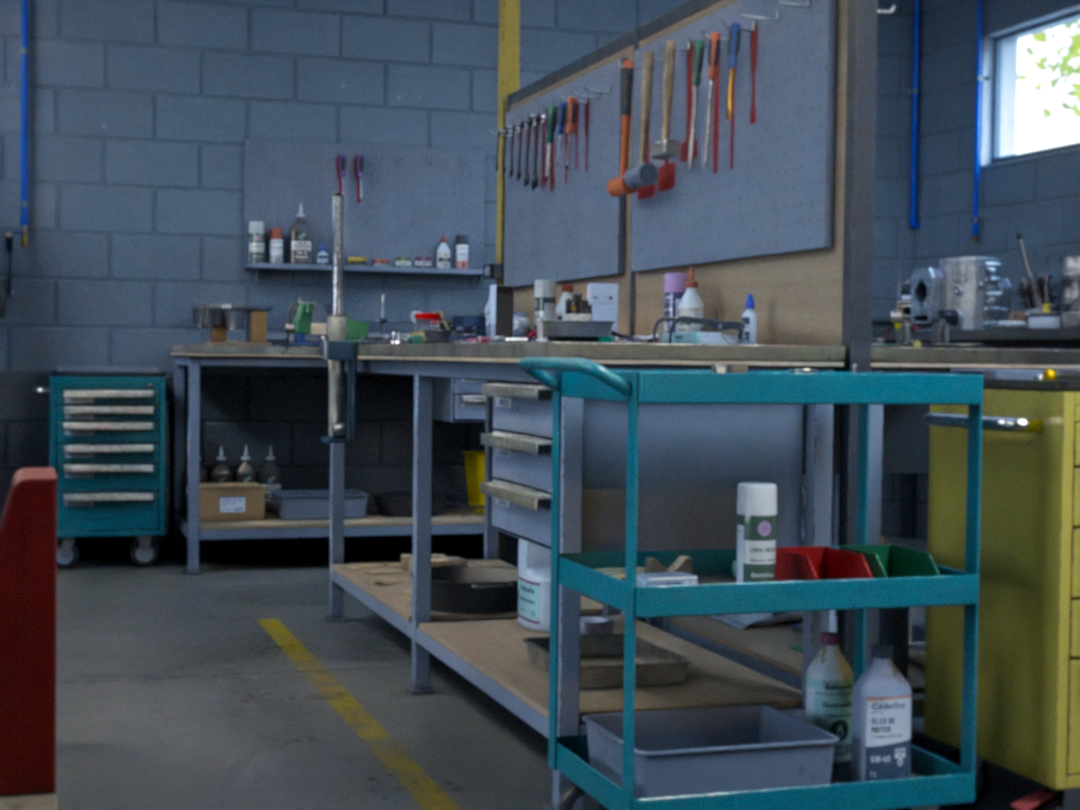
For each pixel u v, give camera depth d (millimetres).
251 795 3196
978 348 3347
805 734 2860
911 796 2708
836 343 3257
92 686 4216
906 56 8007
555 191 4894
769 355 3145
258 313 6483
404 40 7232
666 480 3148
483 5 7337
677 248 3987
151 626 5148
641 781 2656
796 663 3640
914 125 7979
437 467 7346
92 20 6822
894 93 7991
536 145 4896
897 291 8033
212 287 7011
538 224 5053
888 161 7992
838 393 2640
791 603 2627
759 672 3759
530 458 3251
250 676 4372
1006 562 2940
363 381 7227
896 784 2698
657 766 2654
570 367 2598
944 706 3136
